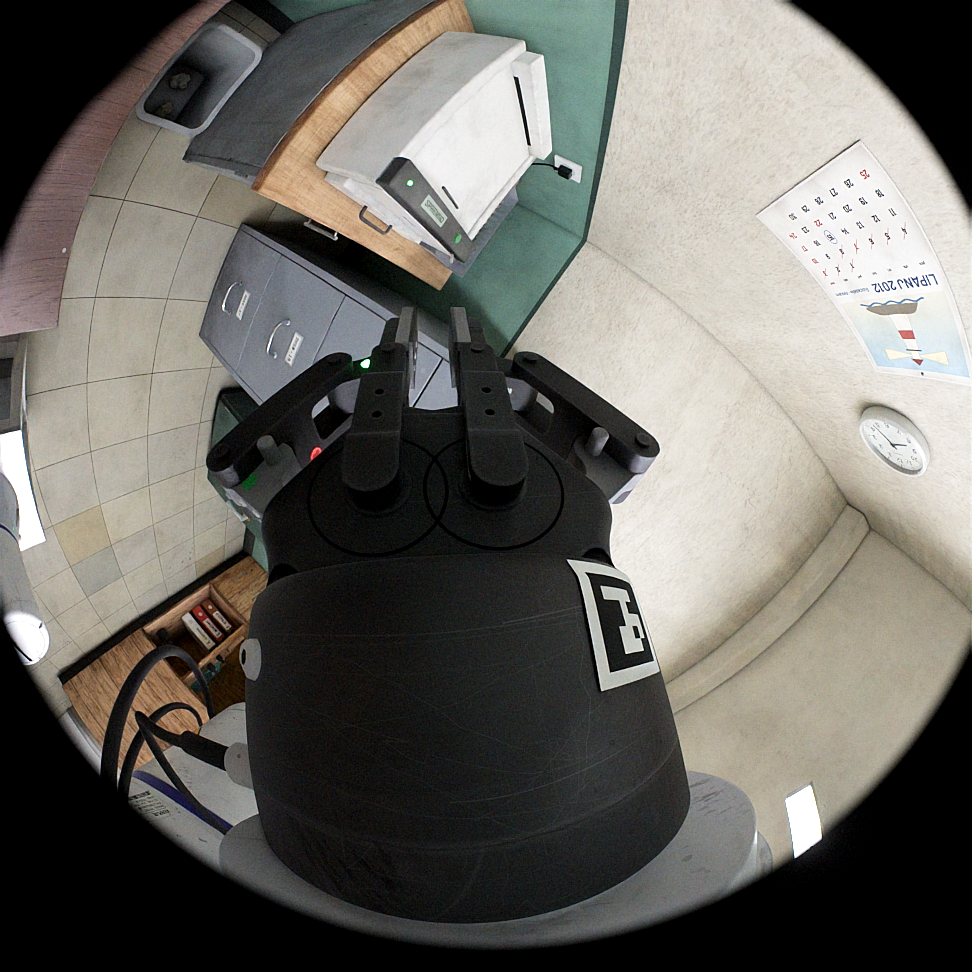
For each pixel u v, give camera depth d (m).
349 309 0.698
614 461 0.089
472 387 0.085
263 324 0.760
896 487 0.481
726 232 0.505
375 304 0.683
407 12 0.167
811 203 0.239
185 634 1.289
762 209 0.355
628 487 0.091
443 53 0.239
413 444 0.076
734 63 0.111
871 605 0.608
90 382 0.425
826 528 1.083
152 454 0.836
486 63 0.239
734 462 1.161
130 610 0.787
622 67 0.242
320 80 0.224
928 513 0.299
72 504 0.407
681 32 0.109
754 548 1.205
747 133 0.223
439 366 0.685
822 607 0.938
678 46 0.139
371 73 0.241
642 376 1.181
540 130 0.432
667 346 1.136
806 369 0.672
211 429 1.161
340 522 0.058
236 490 0.065
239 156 0.273
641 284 1.105
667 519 1.273
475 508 0.065
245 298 0.757
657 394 1.183
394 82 0.265
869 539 0.840
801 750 0.387
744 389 1.093
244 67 0.173
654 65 0.204
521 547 0.060
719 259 0.621
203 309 0.797
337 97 0.245
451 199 0.464
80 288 0.256
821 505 1.076
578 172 0.659
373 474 0.058
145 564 0.916
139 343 0.586
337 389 0.097
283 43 0.193
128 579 0.780
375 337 0.699
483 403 0.081
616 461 0.088
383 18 0.173
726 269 0.635
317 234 1.082
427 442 0.077
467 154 0.399
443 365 0.682
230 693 1.197
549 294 1.187
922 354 0.182
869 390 0.428
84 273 0.248
